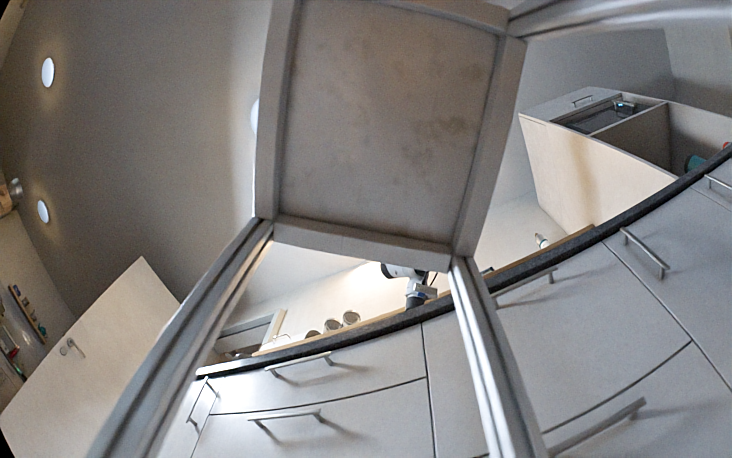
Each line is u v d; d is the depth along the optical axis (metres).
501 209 2.081
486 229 1.966
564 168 1.294
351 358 0.632
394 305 1.752
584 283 0.493
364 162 0.486
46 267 2.677
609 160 0.869
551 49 1.671
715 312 0.258
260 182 0.463
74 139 1.937
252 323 2.216
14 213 2.238
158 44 1.673
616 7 0.144
